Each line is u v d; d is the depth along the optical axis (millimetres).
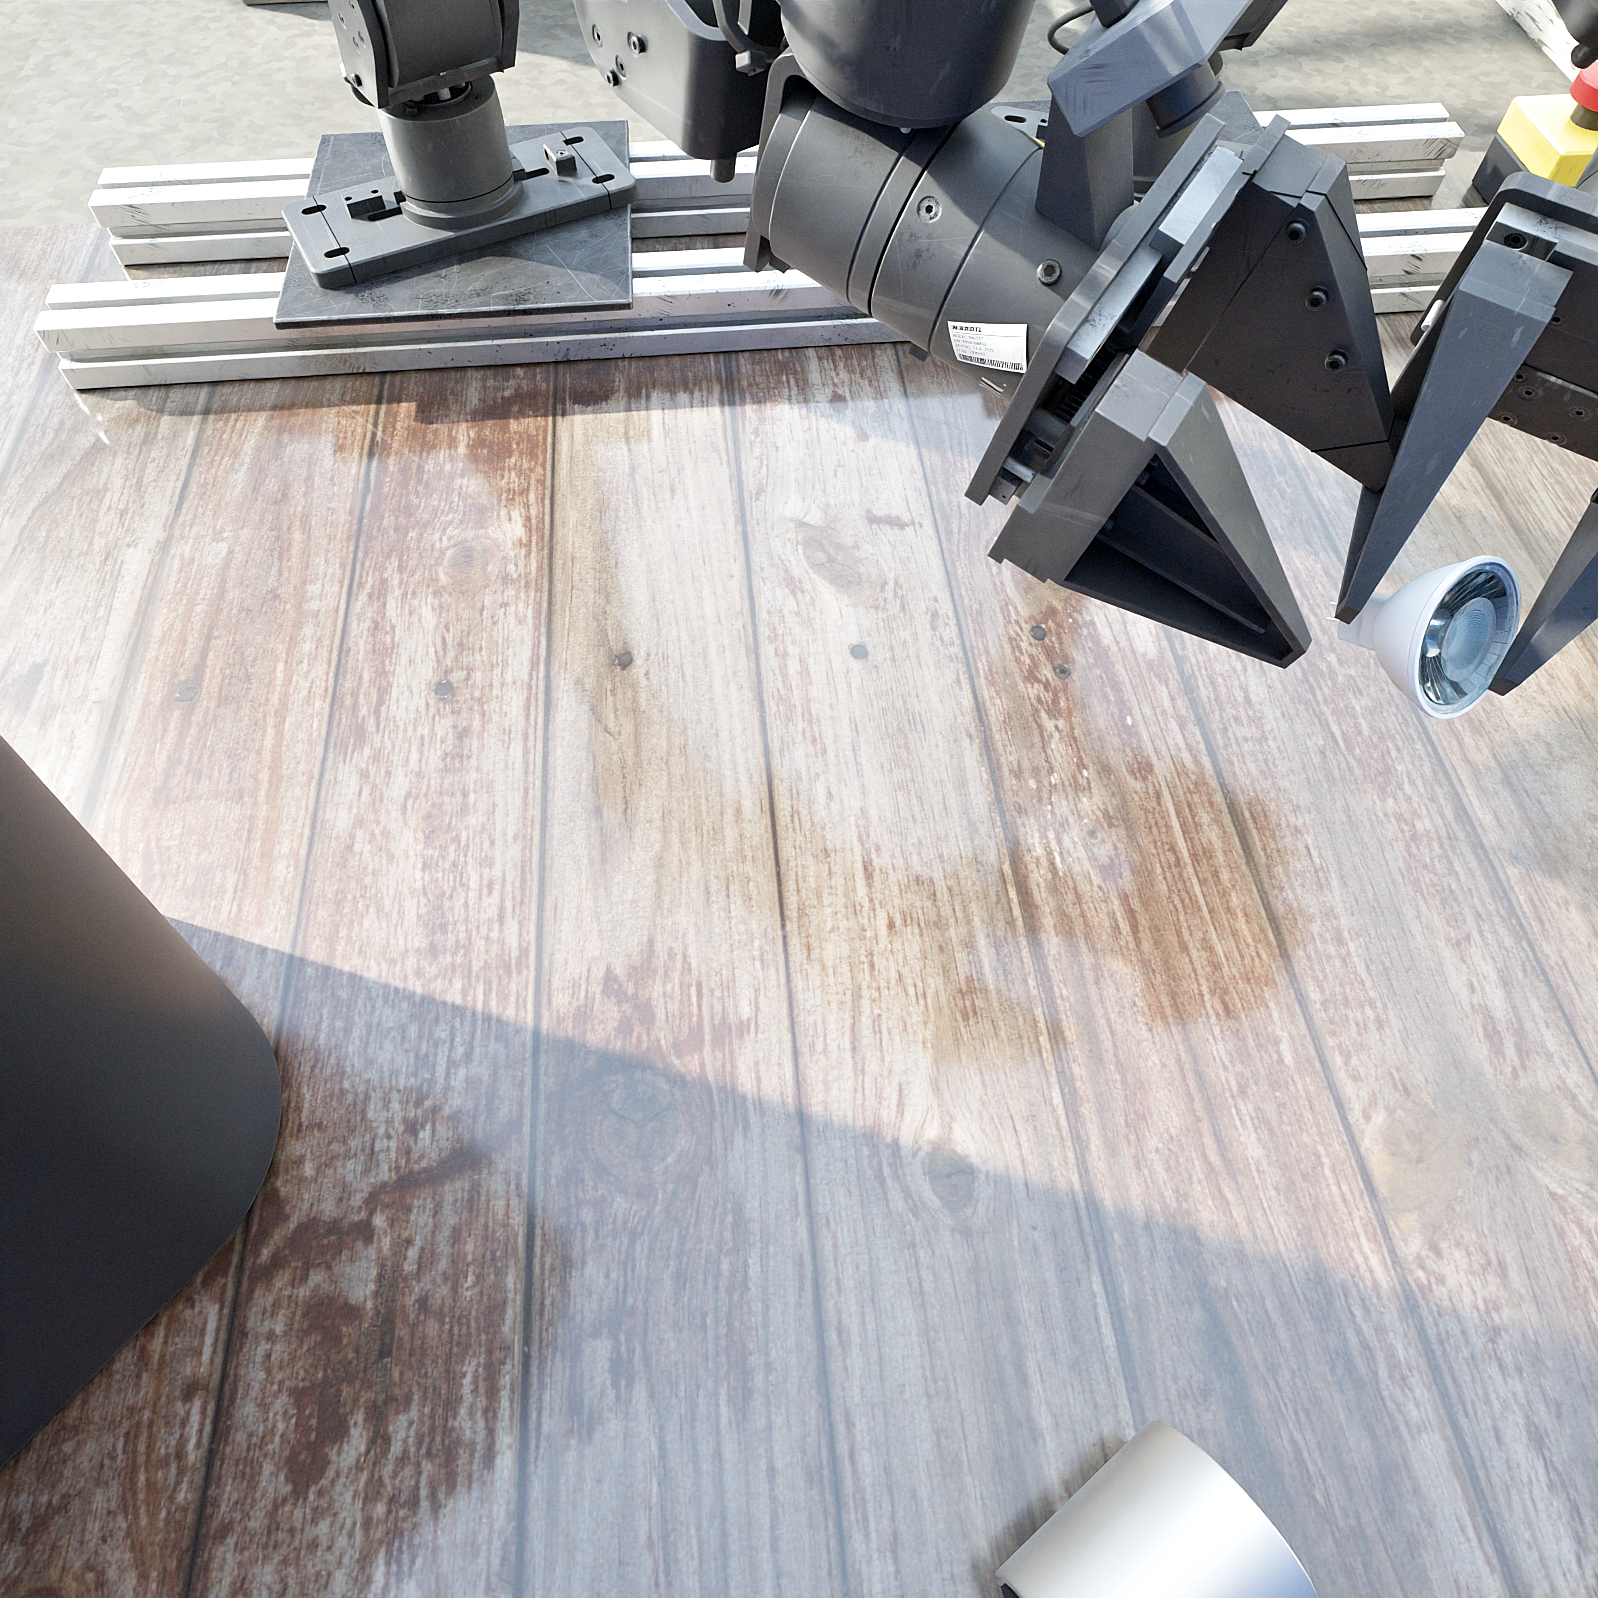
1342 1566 337
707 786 488
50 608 543
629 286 606
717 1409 359
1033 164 300
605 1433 356
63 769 492
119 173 677
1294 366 344
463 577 554
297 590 549
